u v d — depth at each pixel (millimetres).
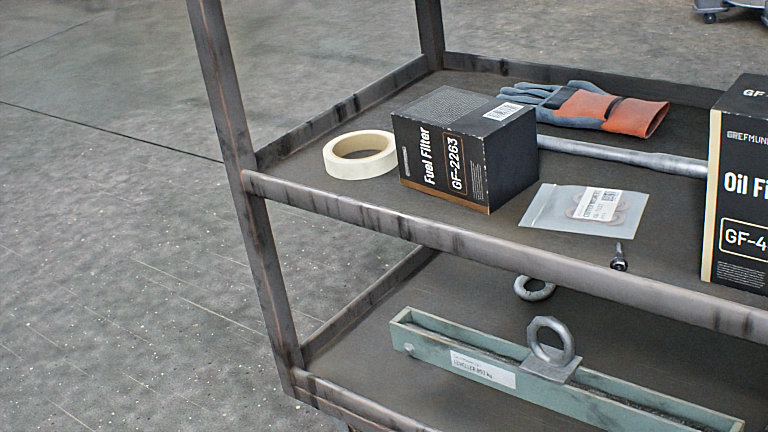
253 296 1788
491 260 884
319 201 1022
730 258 772
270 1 3944
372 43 3169
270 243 1173
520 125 967
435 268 1498
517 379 1164
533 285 1413
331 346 1343
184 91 2994
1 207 2357
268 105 2752
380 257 1857
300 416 1442
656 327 1269
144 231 2109
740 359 1176
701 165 964
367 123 1249
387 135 1145
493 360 1178
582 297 1364
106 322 1771
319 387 1233
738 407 1094
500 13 3295
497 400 1182
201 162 2430
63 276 1965
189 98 2921
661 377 1171
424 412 1182
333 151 1137
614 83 1223
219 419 1460
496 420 1147
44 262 2038
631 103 1138
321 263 1867
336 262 1863
